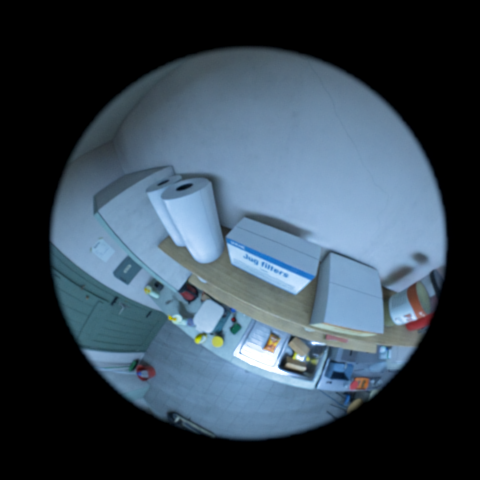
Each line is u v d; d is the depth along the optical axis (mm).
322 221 263
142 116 200
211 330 667
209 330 666
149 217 346
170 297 1080
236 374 1120
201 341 761
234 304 561
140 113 189
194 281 638
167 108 175
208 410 644
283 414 597
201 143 246
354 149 124
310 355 811
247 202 334
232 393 899
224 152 247
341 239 265
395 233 161
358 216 202
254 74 87
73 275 326
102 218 190
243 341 844
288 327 477
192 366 1143
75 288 327
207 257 335
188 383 933
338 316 181
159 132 248
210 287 619
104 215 193
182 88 124
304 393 816
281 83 91
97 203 220
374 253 227
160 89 119
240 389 951
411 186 86
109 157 403
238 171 273
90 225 449
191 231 251
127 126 244
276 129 166
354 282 225
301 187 233
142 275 1061
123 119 203
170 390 773
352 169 151
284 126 156
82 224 380
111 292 691
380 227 181
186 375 1022
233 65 74
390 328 163
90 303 453
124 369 646
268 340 823
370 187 150
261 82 98
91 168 312
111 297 697
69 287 271
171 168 345
